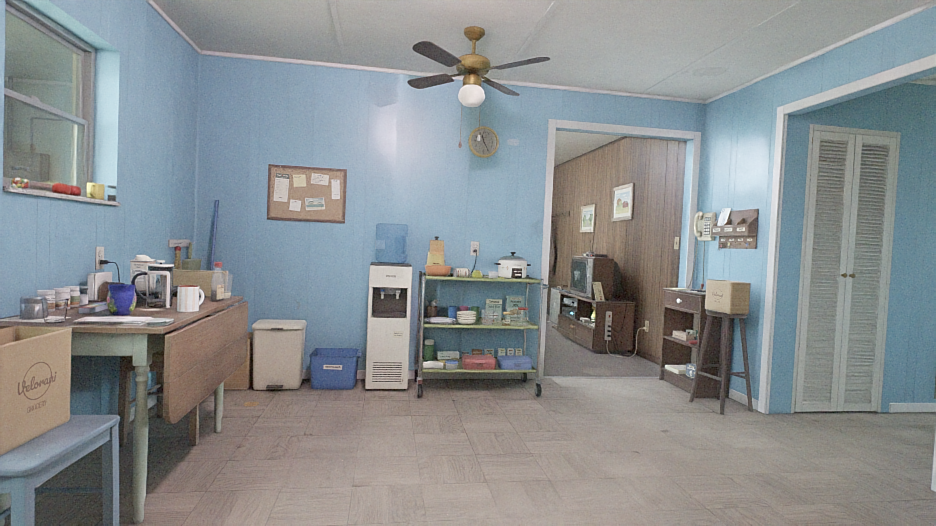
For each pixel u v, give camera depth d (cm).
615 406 356.4
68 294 211.4
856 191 359.8
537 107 412.7
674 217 477.5
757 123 374.4
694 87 403.5
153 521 190.3
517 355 388.7
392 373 368.3
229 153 376.5
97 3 241.9
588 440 290.6
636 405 360.9
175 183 338.8
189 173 362.0
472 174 406.3
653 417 336.4
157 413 295.3
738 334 385.6
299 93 382.8
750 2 264.8
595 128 420.1
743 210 383.8
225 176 376.7
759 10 273.0
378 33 325.9
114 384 271.1
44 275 211.8
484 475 240.6
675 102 431.8
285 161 383.1
